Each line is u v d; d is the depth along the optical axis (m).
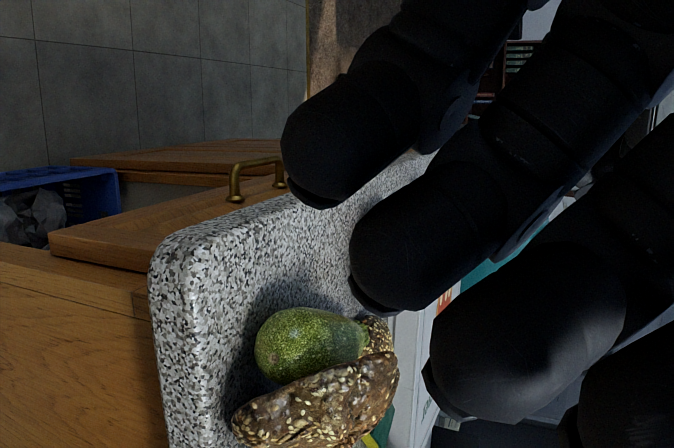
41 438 0.402
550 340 0.071
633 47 0.090
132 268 0.335
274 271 0.333
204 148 1.179
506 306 0.073
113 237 0.354
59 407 0.375
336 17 2.535
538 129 0.097
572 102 0.094
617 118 0.095
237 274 0.291
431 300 0.097
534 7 0.109
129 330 0.312
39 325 0.359
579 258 0.079
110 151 1.265
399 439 0.634
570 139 0.096
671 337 0.051
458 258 0.094
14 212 0.802
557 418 5.040
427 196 0.097
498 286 0.078
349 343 0.335
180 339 0.264
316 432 0.278
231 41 1.710
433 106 0.105
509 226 0.100
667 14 0.081
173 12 1.423
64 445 0.387
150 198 0.914
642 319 0.076
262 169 0.810
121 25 1.248
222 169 0.845
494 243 0.100
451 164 0.105
